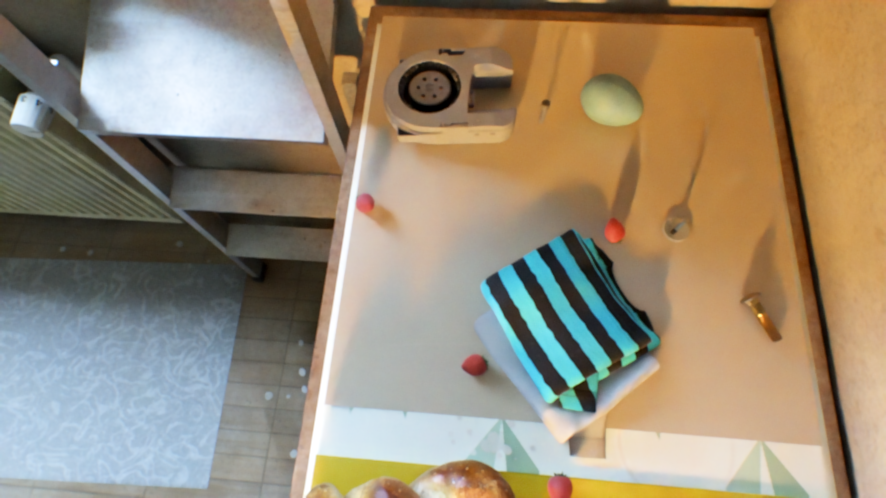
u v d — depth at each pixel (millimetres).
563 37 671
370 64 671
